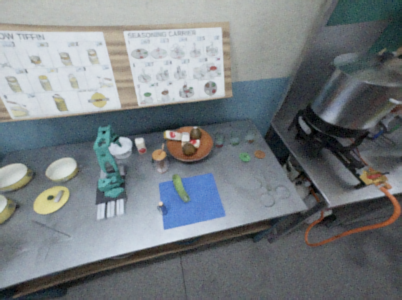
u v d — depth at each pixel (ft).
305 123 3.807
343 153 3.084
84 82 2.478
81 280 4.340
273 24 2.841
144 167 3.327
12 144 3.445
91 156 3.455
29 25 2.203
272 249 4.862
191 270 4.505
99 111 2.595
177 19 2.498
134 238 2.548
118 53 2.456
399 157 3.436
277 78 3.651
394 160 3.386
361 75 2.334
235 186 3.127
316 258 4.766
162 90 2.720
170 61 2.618
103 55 2.427
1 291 2.878
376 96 2.335
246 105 4.027
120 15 2.332
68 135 3.556
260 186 3.139
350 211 4.520
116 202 2.880
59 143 3.656
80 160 3.387
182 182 3.144
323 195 2.887
